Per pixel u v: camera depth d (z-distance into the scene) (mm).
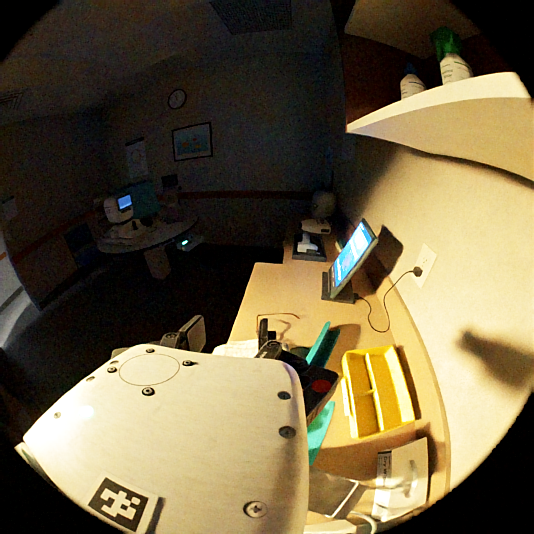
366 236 488
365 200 790
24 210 943
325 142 1694
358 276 700
